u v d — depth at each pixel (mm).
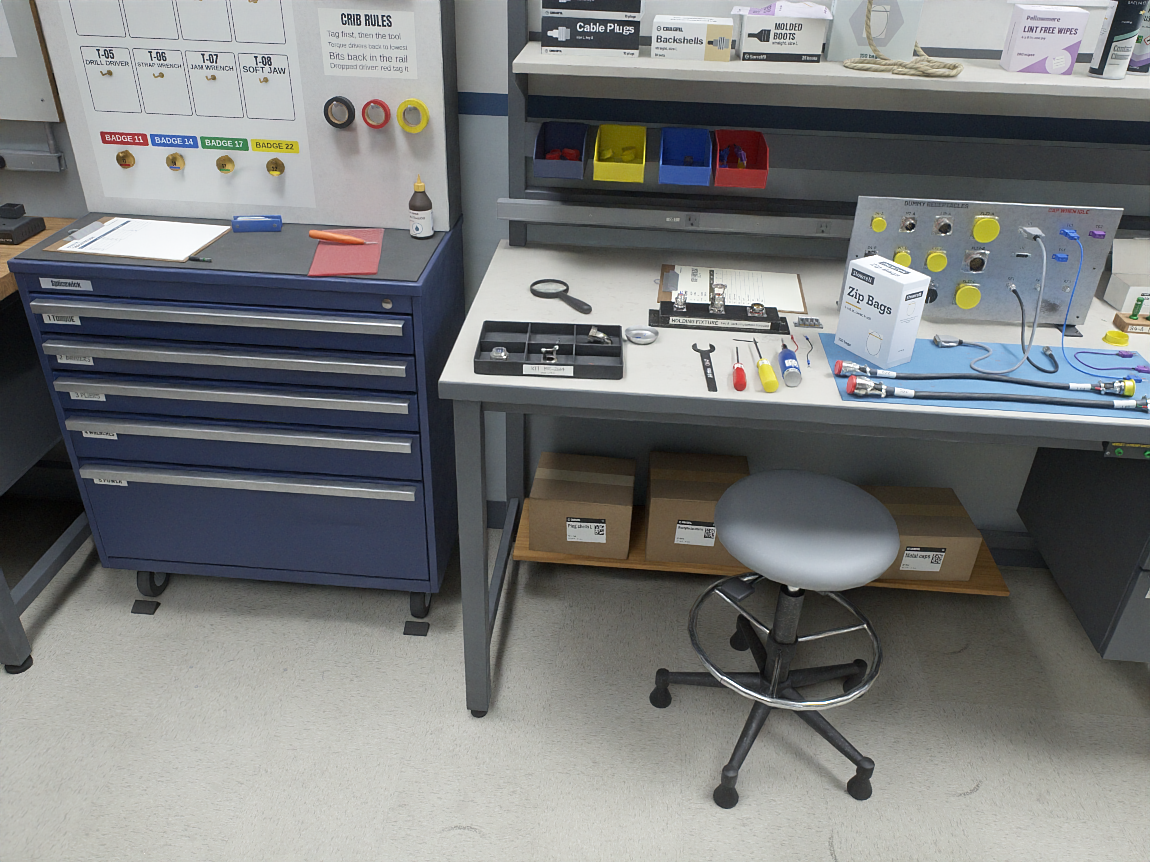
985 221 1781
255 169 2074
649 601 2490
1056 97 2015
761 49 1874
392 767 2008
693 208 2142
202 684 2198
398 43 1910
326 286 1864
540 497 2324
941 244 1830
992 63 1937
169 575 2497
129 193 2129
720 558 2368
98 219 2120
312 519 2183
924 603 2513
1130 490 1815
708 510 2292
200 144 2055
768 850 1859
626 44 1877
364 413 2018
